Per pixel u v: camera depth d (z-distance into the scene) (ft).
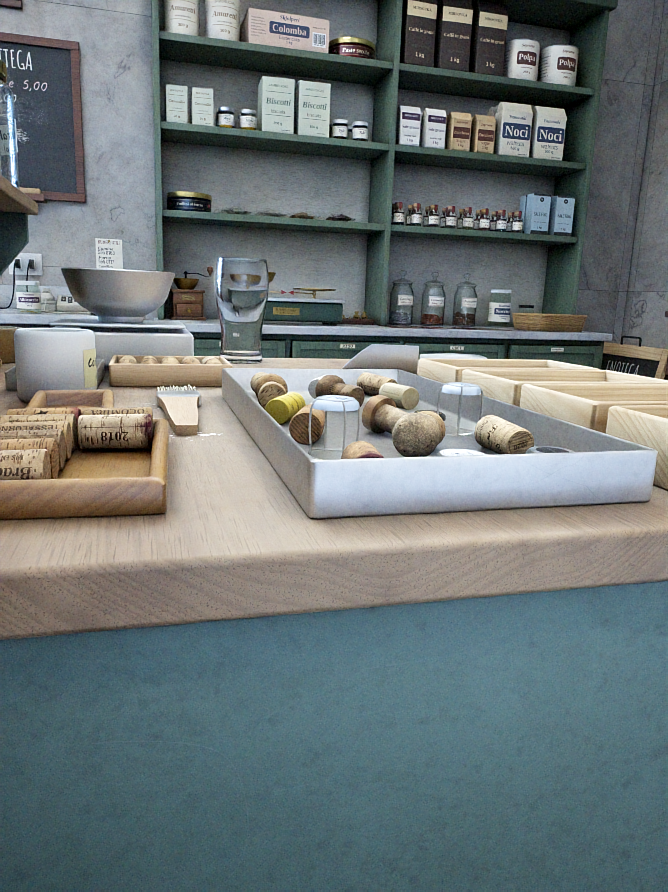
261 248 9.214
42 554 0.902
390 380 2.283
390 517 1.107
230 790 1.035
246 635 0.985
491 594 1.042
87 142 8.433
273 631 0.995
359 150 8.715
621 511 1.185
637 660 1.191
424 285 9.931
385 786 1.109
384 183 8.826
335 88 9.006
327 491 1.074
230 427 1.802
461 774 1.145
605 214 10.485
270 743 1.035
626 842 1.285
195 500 1.159
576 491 1.197
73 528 1.003
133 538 0.972
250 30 7.927
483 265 10.100
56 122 8.251
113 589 0.885
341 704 1.053
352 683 1.049
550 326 9.009
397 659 1.061
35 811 0.960
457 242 9.916
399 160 9.251
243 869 1.073
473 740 1.136
